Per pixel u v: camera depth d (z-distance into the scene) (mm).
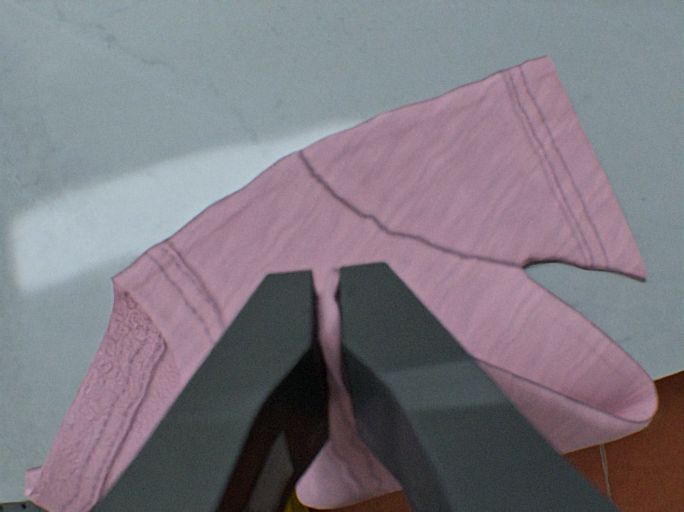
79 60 173
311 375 78
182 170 165
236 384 70
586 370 140
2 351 162
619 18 164
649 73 161
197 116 167
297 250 154
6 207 168
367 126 154
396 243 154
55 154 169
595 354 139
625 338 151
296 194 153
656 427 825
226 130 166
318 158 153
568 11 165
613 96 161
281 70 168
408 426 64
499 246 151
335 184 154
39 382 160
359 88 165
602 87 161
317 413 83
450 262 153
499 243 151
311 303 84
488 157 155
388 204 155
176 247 150
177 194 164
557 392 128
